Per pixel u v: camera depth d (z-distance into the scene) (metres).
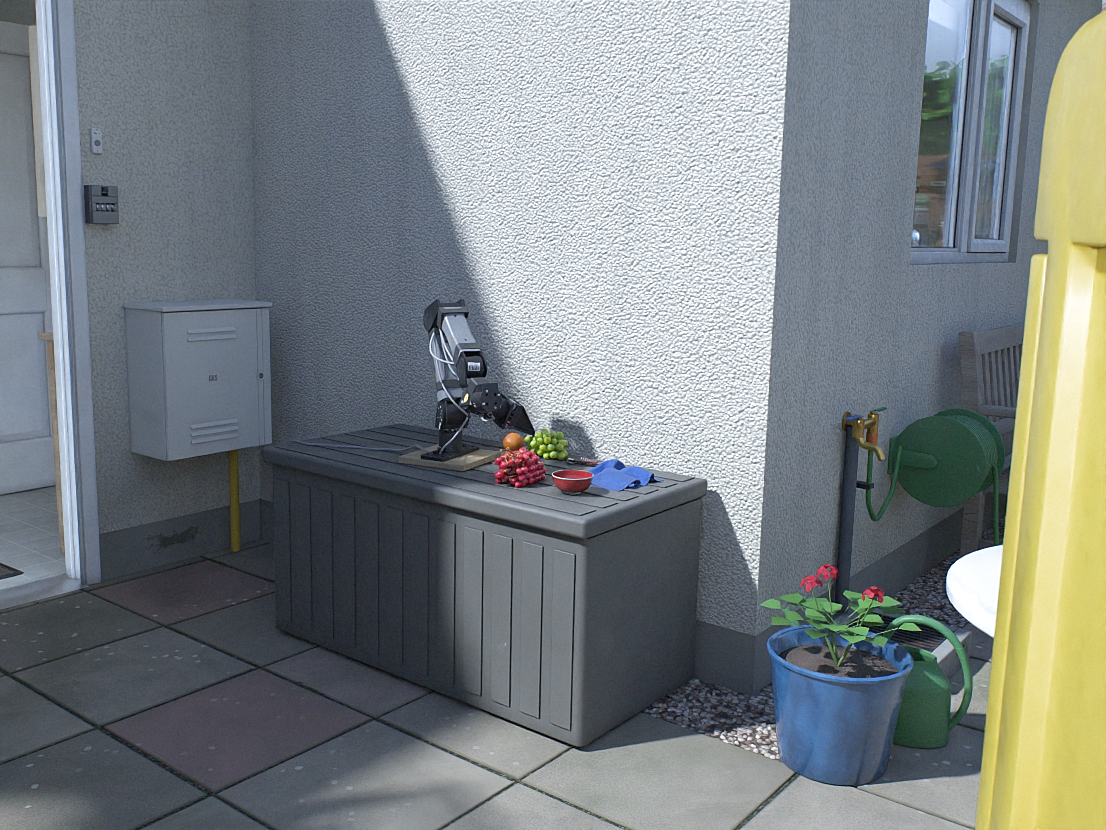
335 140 3.473
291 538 2.962
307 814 2.115
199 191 3.605
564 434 3.007
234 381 3.534
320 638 2.930
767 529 2.676
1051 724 0.622
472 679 2.566
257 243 3.794
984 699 2.718
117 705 2.577
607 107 2.792
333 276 3.555
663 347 2.766
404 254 3.331
